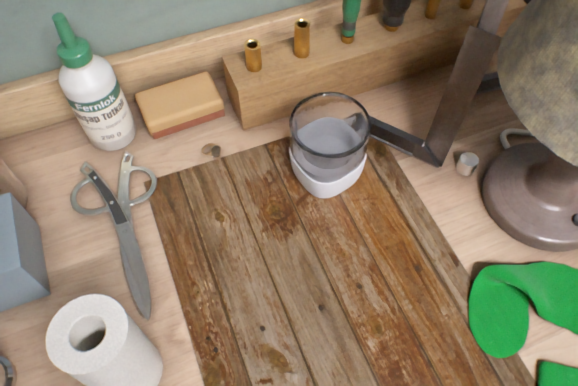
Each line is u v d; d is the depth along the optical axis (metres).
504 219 0.576
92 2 0.568
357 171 0.585
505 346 0.516
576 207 0.573
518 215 0.573
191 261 0.562
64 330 0.398
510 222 0.573
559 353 0.517
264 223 0.588
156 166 0.629
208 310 0.534
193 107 0.644
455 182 0.623
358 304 0.539
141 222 0.588
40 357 0.507
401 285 0.551
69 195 0.606
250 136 0.656
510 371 0.506
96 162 0.631
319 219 0.592
